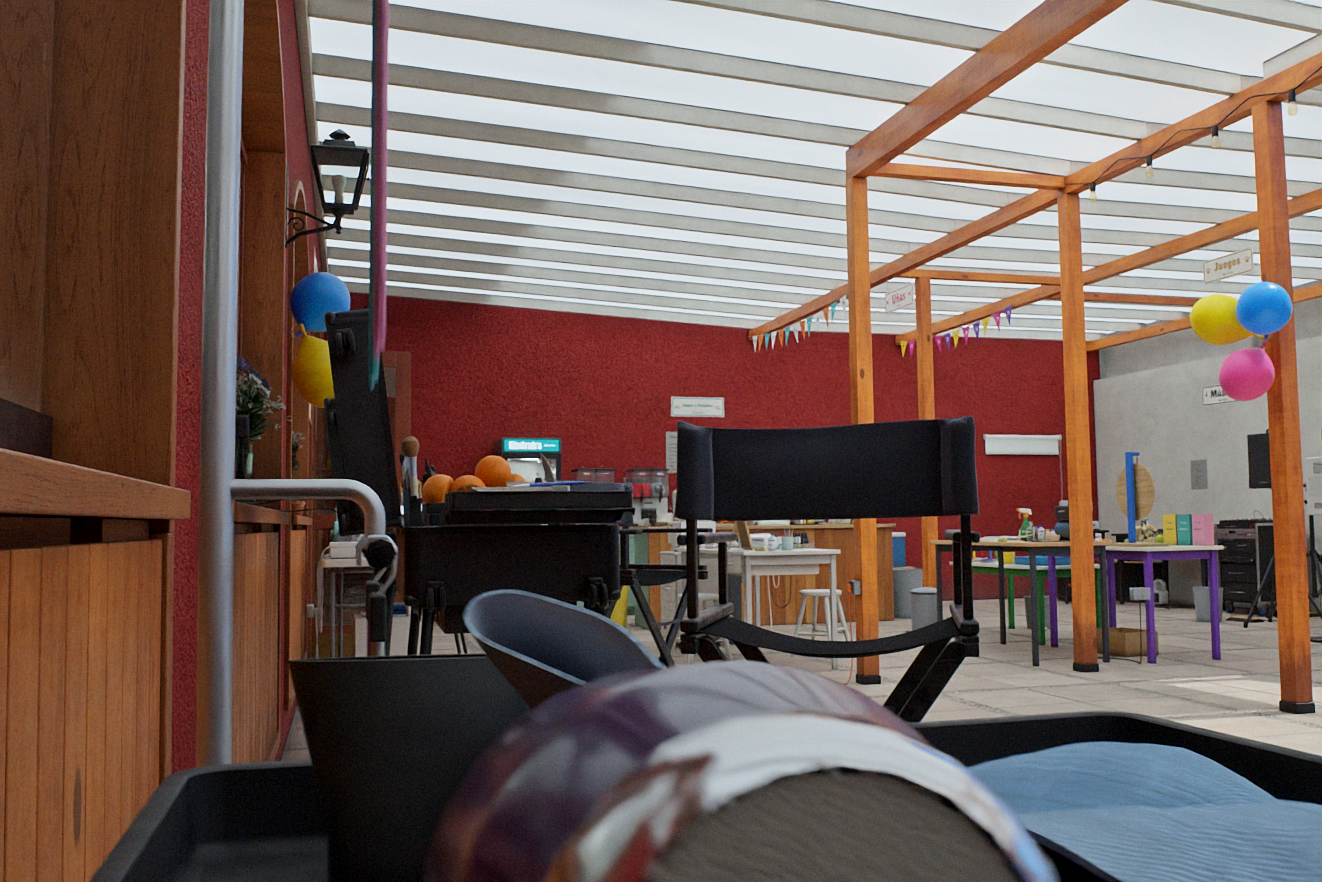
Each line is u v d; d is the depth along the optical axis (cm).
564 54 591.5
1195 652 785.6
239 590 267.5
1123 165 659.7
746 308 1191.5
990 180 700.2
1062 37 480.8
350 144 459.4
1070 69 582.8
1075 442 701.9
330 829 36.1
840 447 213.6
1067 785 35.2
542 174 775.2
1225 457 1182.2
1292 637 536.9
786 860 13.5
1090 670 692.2
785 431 217.2
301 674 37.1
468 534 237.1
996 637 905.2
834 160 737.6
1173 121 647.7
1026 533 793.5
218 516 54.9
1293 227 847.4
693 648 209.4
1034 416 1371.7
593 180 784.2
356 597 1085.2
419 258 1036.1
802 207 823.2
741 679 16.7
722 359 1274.2
